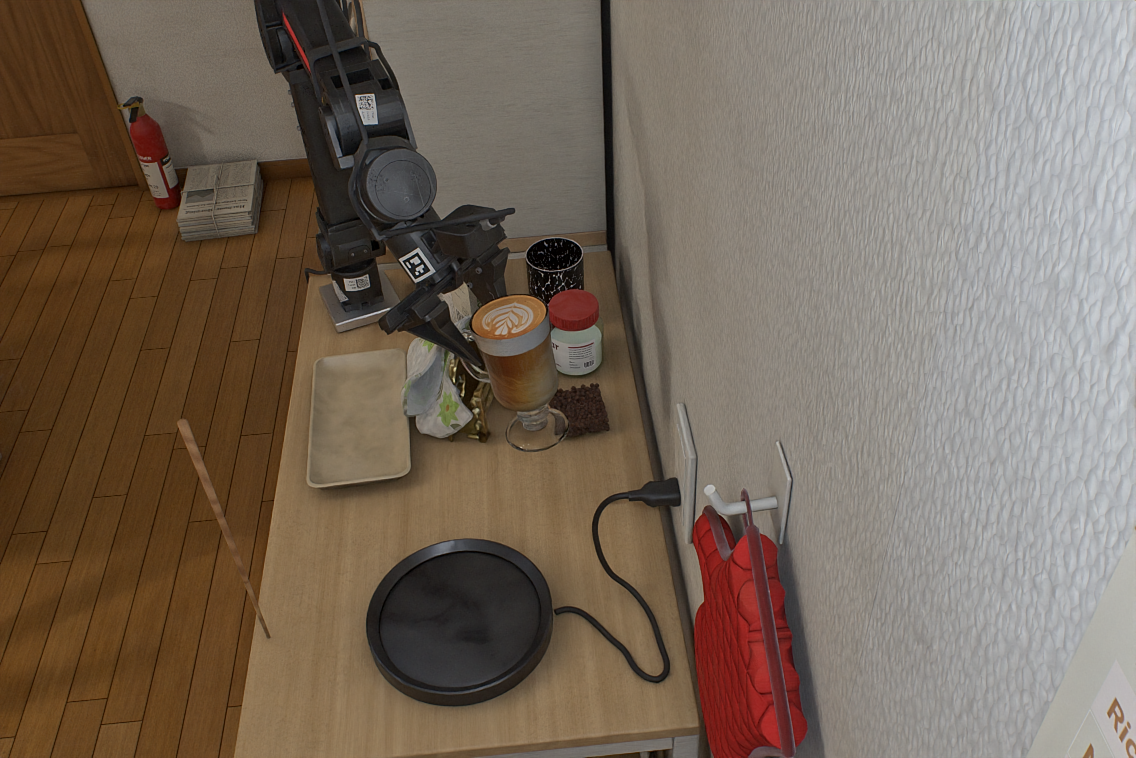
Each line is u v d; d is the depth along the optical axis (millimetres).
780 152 544
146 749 1946
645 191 1138
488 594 1069
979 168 312
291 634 1064
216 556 2268
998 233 303
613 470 1206
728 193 689
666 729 972
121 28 3017
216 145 3281
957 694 367
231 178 3231
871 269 417
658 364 1162
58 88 3140
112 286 2992
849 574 487
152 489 2417
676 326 991
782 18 517
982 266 316
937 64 336
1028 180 283
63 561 2277
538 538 1139
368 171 925
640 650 1033
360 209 976
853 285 442
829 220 468
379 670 1026
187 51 3077
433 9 1313
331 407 1294
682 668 1016
